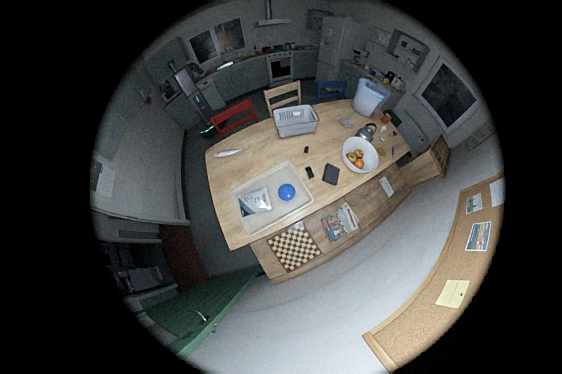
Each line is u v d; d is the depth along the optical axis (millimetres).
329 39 906
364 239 828
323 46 1141
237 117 1817
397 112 1421
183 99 1118
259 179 687
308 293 500
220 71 1115
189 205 1359
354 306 265
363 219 922
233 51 1071
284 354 106
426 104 772
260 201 616
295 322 287
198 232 1259
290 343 163
